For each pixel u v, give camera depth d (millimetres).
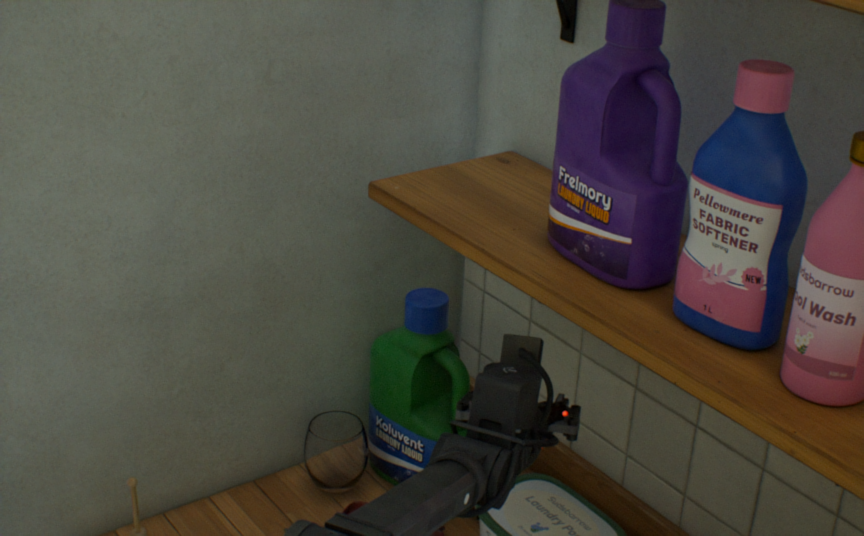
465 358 1774
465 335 1760
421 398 1559
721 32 1245
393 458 1611
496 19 1546
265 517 1559
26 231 1297
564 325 1562
